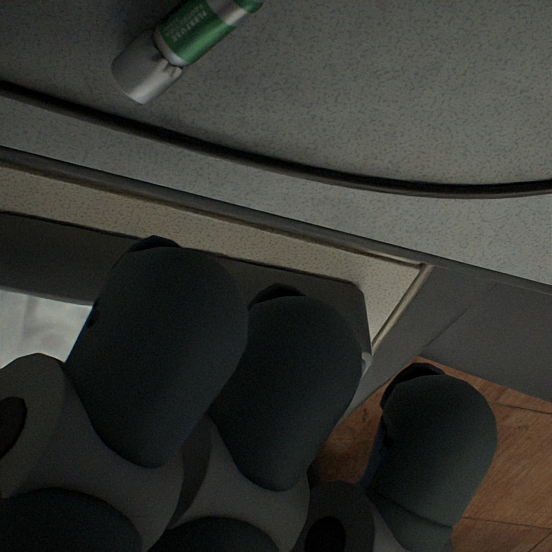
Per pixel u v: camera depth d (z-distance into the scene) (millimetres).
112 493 129
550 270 297
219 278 137
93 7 214
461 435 171
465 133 253
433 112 247
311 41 227
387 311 381
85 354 129
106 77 228
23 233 315
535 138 257
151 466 134
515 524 2130
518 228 282
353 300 358
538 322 876
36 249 313
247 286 341
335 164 256
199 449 154
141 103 235
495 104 247
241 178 256
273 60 230
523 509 2082
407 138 252
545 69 240
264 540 156
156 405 130
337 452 1830
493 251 288
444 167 261
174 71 215
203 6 204
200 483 150
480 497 2021
